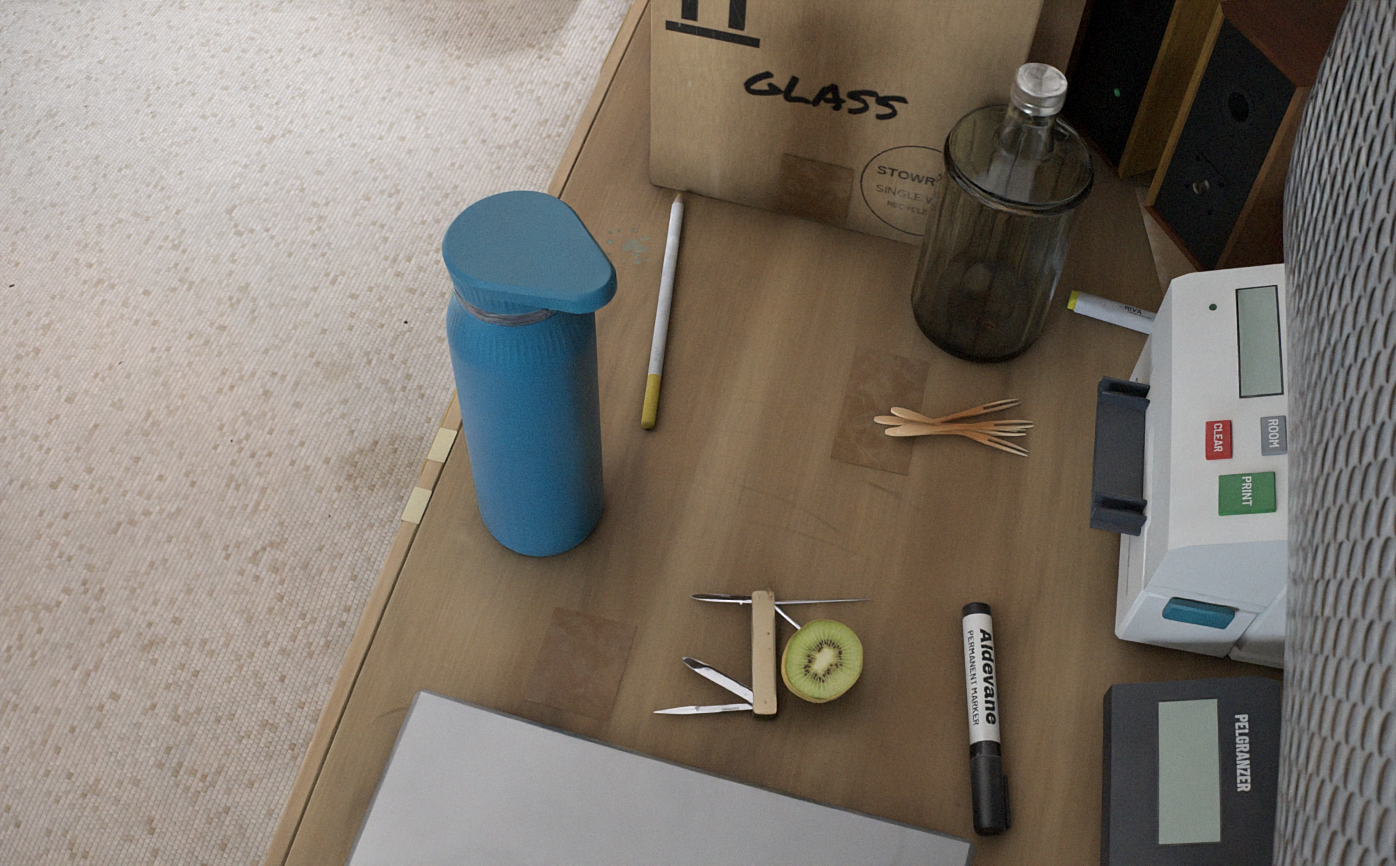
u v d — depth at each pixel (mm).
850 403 873
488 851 672
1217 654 766
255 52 2374
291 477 1871
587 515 787
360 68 2348
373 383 1963
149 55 2373
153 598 1759
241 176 2196
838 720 753
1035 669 772
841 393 877
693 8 836
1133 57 925
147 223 2136
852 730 750
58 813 1585
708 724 750
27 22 2438
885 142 881
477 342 650
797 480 840
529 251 620
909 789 730
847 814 687
